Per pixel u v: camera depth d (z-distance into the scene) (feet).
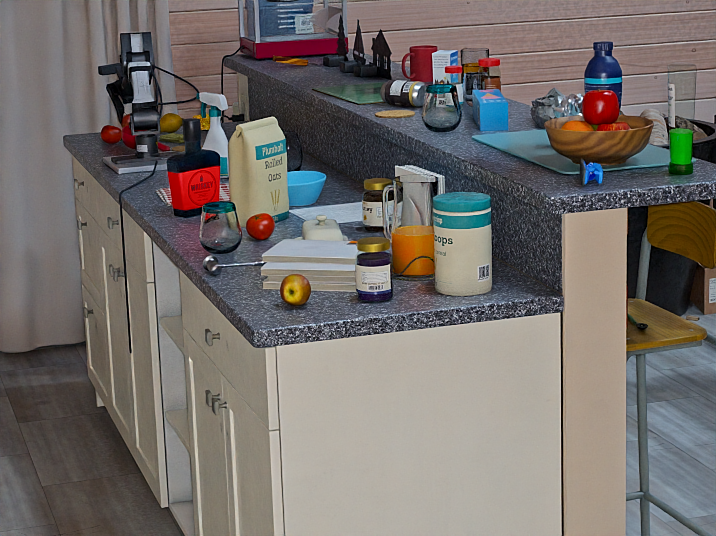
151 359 14.198
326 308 10.510
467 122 13.415
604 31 22.099
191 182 13.302
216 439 11.993
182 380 14.270
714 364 19.131
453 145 12.371
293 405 10.285
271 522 10.474
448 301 10.576
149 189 14.582
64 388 19.070
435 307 10.446
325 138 15.487
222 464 11.761
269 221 12.413
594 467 10.961
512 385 10.706
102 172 15.475
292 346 10.201
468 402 10.638
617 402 10.910
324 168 15.292
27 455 16.926
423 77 15.880
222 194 14.152
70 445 17.177
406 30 21.295
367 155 14.304
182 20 20.400
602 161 11.184
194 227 12.991
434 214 10.695
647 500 12.958
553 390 10.802
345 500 10.526
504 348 10.633
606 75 11.721
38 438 17.422
